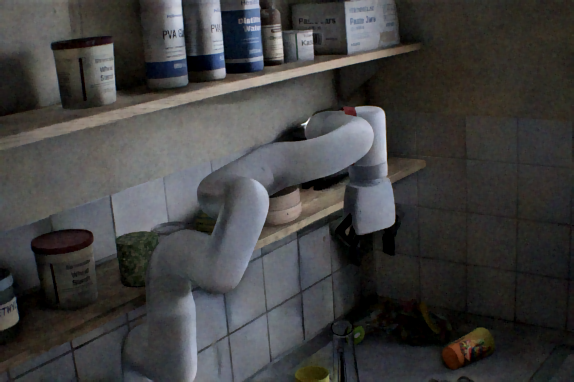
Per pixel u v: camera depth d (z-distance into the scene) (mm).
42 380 1480
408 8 2166
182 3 1541
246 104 1889
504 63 2041
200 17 1533
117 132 1575
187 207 1763
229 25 1640
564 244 2067
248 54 1653
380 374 2070
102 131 1543
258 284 2001
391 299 2248
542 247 2108
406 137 2278
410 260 2377
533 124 2037
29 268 1434
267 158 1391
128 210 1621
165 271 1358
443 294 2337
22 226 1412
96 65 1324
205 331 1855
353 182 1554
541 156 2046
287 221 1758
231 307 1924
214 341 1883
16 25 1352
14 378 1428
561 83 1961
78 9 1459
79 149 1501
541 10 1942
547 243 2097
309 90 2091
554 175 2037
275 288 2061
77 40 1367
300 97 2062
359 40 1928
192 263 1305
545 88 1991
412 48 2107
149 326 1353
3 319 1221
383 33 2009
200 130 1771
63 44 1304
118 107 1320
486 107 2105
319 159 1394
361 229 1557
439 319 2176
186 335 1348
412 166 2174
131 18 1569
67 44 1302
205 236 1350
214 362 1894
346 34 1885
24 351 1201
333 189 1998
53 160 1454
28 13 1369
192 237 1352
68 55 1310
